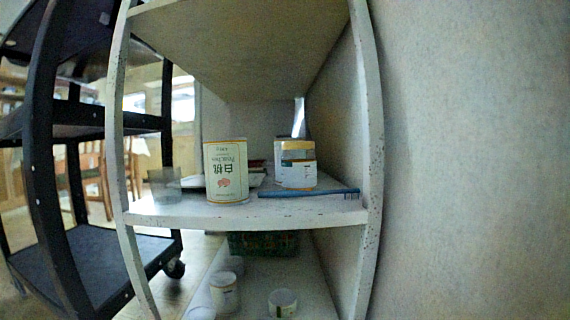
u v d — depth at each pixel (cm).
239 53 51.5
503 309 6.8
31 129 21.0
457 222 14.7
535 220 6.2
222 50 48.6
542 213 5.6
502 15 6.4
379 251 31.5
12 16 66.4
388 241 28.7
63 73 60.0
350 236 47.1
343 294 49.5
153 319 31.6
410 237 22.8
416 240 21.4
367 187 29.0
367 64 26.9
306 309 52.0
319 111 79.7
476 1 8.3
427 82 18.3
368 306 32.9
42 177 23.9
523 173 7.6
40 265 38.9
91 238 70.0
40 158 23.4
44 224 23.2
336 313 48.9
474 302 10.2
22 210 129.8
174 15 30.0
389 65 25.9
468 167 13.6
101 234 75.9
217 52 49.5
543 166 5.8
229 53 51.0
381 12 24.5
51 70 23.5
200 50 47.0
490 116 10.6
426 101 19.1
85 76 72.0
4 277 33.8
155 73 331.4
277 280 67.8
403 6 18.8
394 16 21.5
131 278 30.7
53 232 25.1
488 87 10.2
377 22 26.5
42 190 23.7
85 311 27.2
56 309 26.2
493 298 8.3
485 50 9.5
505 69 8.0
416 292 19.5
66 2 21.1
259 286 64.5
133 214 29.6
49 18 18.7
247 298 58.0
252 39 44.0
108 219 142.7
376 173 28.3
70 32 46.6
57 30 21.9
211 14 31.9
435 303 15.5
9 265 29.1
